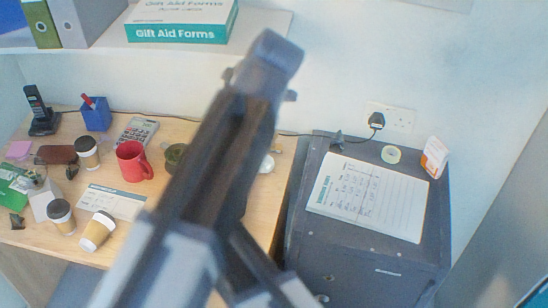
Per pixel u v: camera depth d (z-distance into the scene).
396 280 1.057
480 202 1.205
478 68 0.884
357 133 1.231
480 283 1.166
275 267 0.558
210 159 0.479
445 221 1.009
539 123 0.896
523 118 0.919
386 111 1.111
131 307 0.421
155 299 0.421
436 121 1.068
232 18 0.975
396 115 1.109
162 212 0.427
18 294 1.796
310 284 1.229
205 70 1.272
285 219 1.570
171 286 0.423
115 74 1.414
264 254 0.580
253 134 0.478
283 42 0.534
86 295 1.982
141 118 1.452
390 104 1.100
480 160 1.089
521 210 0.951
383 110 1.116
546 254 0.787
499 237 1.078
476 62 0.875
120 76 1.414
